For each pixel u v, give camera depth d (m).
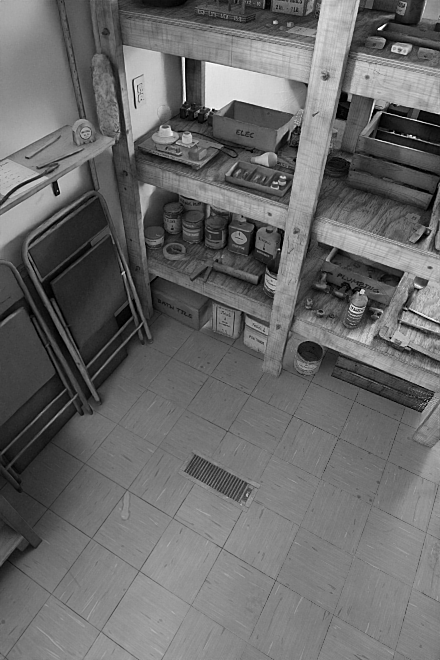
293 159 1.776
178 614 1.548
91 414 2.062
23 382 1.688
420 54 1.140
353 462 1.948
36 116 1.441
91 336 1.961
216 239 2.188
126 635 1.501
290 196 1.522
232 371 2.267
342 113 3.808
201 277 2.095
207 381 2.223
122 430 2.030
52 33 1.366
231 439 2.012
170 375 2.242
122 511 1.786
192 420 2.073
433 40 1.263
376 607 1.571
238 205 1.706
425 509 1.812
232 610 1.559
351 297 1.814
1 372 1.576
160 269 2.210
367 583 1.624
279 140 1.837
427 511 1.807
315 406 2.137
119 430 2.030
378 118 1.660
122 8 1.426
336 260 2.189
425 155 1.472
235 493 1.863
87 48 1.509
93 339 2.023
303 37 1.239
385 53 1.162
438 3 3.403
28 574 1.620
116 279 1.995
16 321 1.558
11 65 1.290
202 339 2.406
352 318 1.850
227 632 1.514
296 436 2.028
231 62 1.355
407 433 2.048
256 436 2.025
